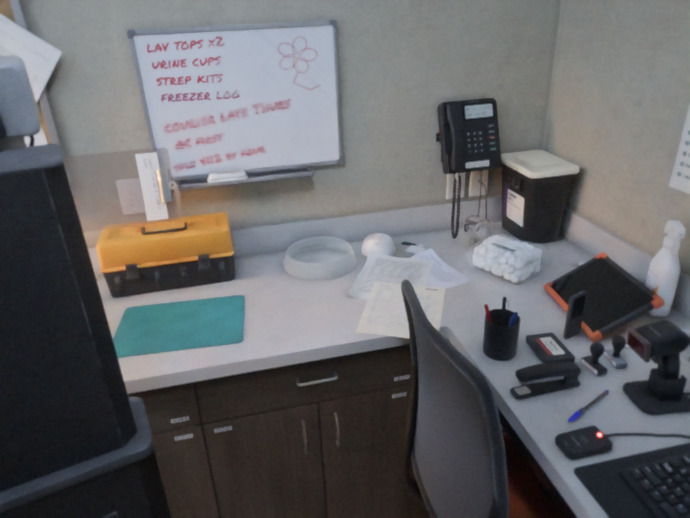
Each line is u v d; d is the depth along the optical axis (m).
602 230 1.719
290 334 1.443
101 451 0.719
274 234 1.881
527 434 1.099
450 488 1.193
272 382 1.427
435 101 1.835
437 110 1.827
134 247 1.602
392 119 1.827
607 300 1.414
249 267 1.810
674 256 1.386
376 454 1.624
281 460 1.548
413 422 1.420
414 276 1.703
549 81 1.900
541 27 1.813
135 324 1.513
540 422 1.119
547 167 1.771
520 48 1.826
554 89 1.896
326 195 1.887
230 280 1.724
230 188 1.799
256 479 1.556
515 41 1.812
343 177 1.873
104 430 0.710
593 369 1.246
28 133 0.639
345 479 1.638
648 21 1.461
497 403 1.216
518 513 1.335
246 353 1.375
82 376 0.668
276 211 1.869
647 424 1.104
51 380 0.652
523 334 1.400
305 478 1.599
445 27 1.740
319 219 1.902
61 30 1.508
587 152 1.769
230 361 1.347
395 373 1.510
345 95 1.757
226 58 1.617
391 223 1.967
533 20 1.797
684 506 0.910
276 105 1.706
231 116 1.688
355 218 1.926
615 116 1.625
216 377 1.352
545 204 1.805
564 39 1.808
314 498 1.641
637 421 1.112
